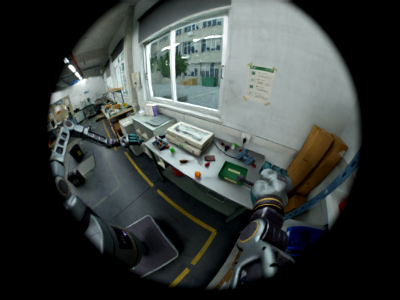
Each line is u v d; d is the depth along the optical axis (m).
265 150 0.882
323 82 0.346
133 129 1.590
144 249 0.409
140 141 0.959
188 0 0.453
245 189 0.609
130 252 0.216
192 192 1.136
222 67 0.790
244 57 0.617
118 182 1.231
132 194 1.127
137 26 0.919
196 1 0.443
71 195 0.150
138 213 0.914
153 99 1.696
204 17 0.588
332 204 0.102
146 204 1.052
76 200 0.159
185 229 0.852
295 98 0.544
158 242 0.528
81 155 1.384
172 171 1.392
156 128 1.139
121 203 0.956
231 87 0.801
